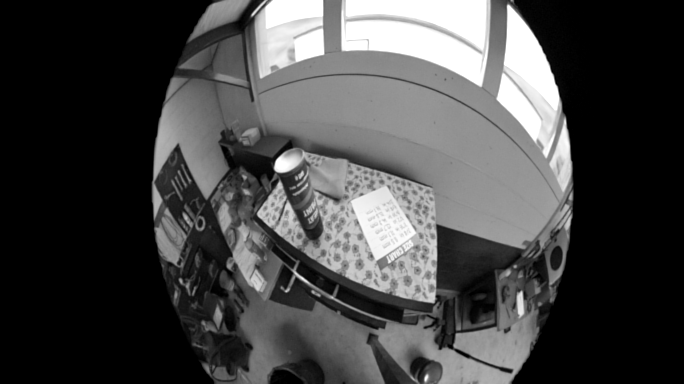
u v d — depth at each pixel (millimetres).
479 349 641
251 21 251
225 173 1163
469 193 533
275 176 715
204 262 607
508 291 488
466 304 1096
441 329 1071
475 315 831
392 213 400
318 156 583
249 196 953
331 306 719
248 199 930
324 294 277
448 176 542
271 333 970
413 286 267
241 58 404
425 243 337
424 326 1165
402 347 1046
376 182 484
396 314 336
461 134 408
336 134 642
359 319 676
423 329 1156
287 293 734
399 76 391
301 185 226
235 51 356
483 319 722
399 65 365
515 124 225
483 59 205
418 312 245
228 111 800
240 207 881
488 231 596
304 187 235
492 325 458
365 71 419
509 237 516
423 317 1237
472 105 321
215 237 990
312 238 329
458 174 511
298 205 244
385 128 539
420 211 407
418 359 859
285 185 209
